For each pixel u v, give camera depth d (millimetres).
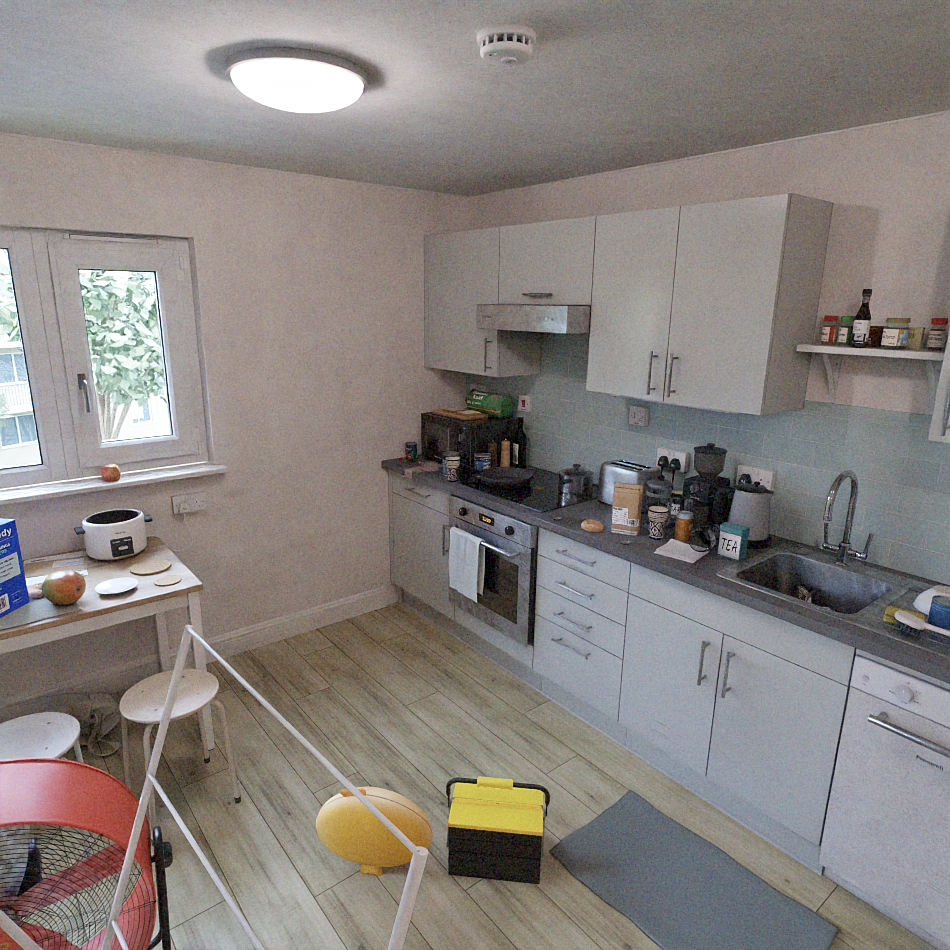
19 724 2123
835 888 2088
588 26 1413
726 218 2247
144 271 2882
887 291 2184
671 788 2509
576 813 2380
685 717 2384
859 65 1620
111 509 2826
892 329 2041
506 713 2953
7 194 2453
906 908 1862
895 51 1528
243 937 1901
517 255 3061
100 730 2731
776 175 2406
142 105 2042
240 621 3407
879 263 2190
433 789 2487
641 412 2985
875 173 2159
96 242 2738
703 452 2587
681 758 2428
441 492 3391
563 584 2780
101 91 1908
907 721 1784
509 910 1997
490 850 2073
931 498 2168
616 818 2346
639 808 2394
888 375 2220
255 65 1588
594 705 2745
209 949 1865
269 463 3326
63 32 1484
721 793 2390
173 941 1887
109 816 1524
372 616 3840
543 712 2963
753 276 2204
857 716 1888
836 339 2331
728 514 2758
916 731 1770
